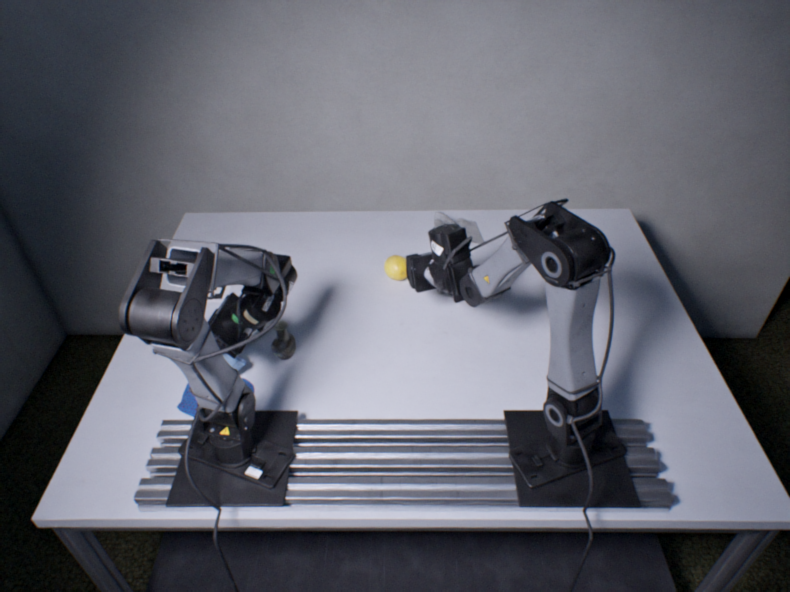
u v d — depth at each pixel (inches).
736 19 61.25
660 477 40.17
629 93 66.49
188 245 61.73
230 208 77.82
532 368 47.82
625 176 73.25
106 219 79.50
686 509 38.39
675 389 45.91
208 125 70.30
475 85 66.32
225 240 62.29
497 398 45.56
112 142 72.10
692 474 40.30
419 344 50.12
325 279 57.01
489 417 44.20
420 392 46.15
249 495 37.70
